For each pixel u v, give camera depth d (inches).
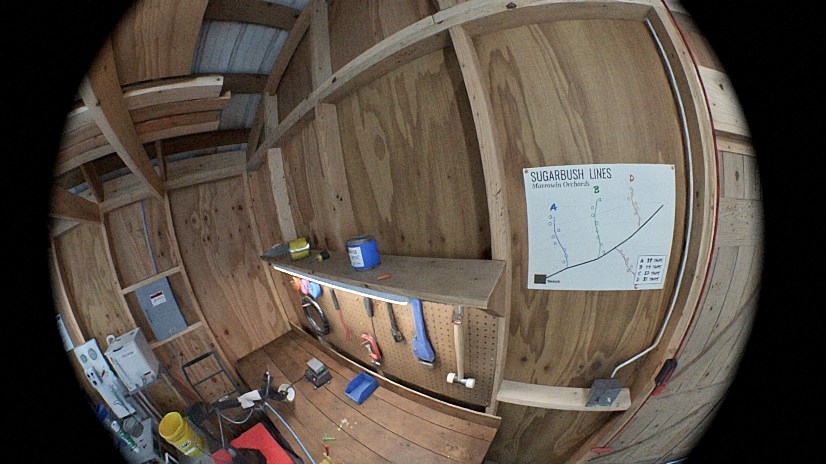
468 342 24.31
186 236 42.44
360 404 36.05
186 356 36.35
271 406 33.32
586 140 14.38
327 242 42.13
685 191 8.07
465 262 21.02
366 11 21.93
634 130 10.70
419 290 17.11
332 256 32.12
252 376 42.50
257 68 34.80
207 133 39.44
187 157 40.09
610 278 15.71
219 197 51.80
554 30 11.48
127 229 24.43
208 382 40.14
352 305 36.53
